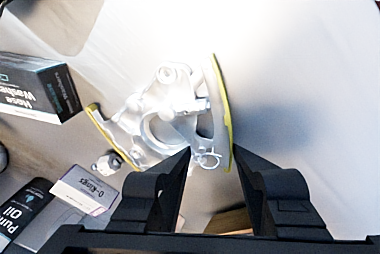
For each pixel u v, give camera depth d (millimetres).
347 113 119
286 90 119
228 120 129
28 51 144
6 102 147
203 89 131
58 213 330
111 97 155
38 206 267
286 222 66
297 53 104
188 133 150
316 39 98
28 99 139
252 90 124
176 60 122
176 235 71
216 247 62
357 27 91
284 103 124
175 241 66
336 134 130
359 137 128
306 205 72
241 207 217
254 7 95
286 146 147
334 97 115
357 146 133
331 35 95
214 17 102
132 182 89
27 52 145
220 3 97
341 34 94
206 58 117
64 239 72
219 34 107
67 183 219
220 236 68
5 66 123
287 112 128
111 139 173
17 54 145
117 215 79
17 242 277
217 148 151
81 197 231
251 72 116
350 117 120
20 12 125
